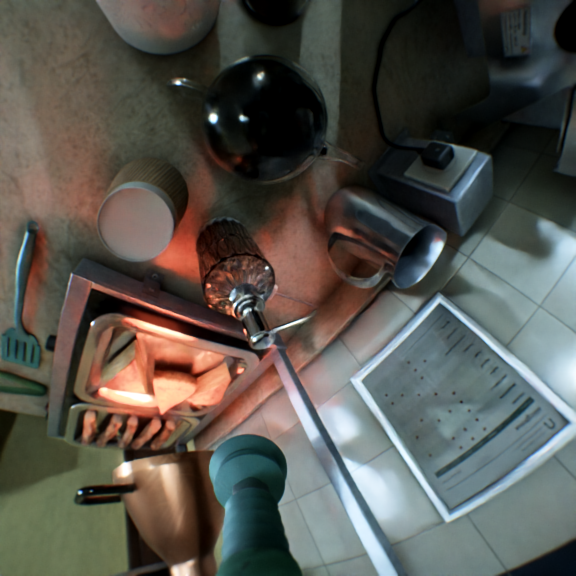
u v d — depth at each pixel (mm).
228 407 599
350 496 232
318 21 188
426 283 386
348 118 286
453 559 169
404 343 373
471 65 277
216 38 172
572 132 149
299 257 409
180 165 247
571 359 178
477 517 180
